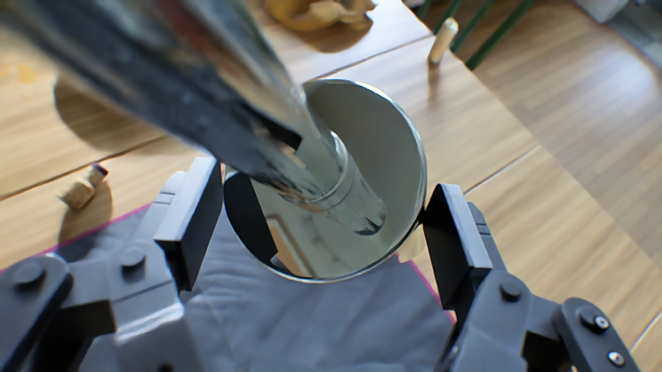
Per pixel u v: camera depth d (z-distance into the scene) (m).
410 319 0.345
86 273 0.080
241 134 0.054
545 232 0.419
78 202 0.328
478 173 0.442
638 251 0.429
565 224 0.429
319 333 0.325
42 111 0.382
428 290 0.361
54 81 0.402
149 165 0.374
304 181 0.084
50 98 0.391
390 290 0.355
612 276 0.406
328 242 0.109
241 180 0.120
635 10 2.202
